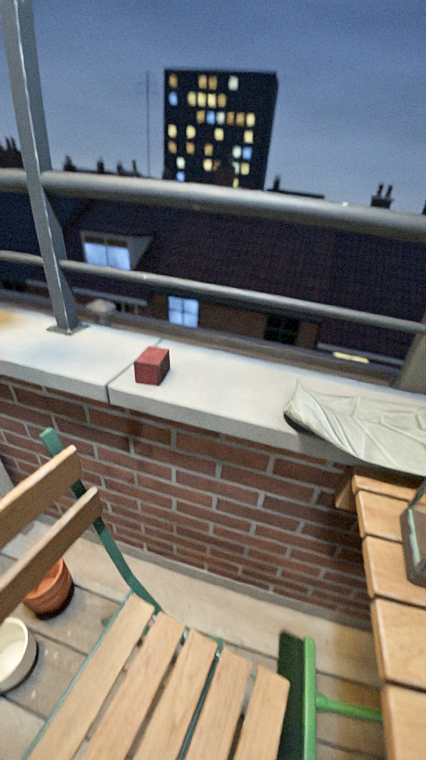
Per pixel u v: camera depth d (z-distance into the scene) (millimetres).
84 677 400
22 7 409
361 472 474
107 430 648
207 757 345
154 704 667
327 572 734
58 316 706
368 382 676
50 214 584
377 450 462
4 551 927
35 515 336
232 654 448
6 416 728
